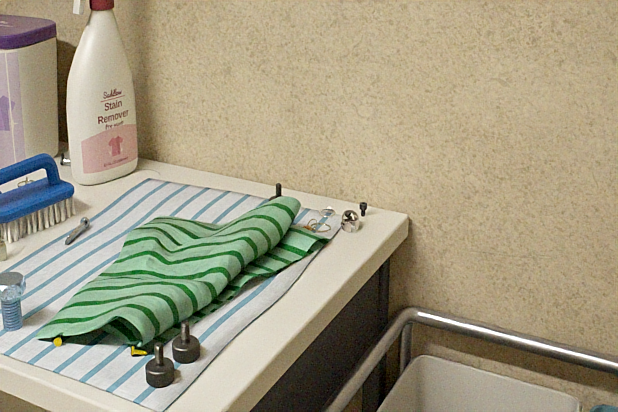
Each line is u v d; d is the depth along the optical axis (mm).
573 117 952
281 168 1152
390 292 1122
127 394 719
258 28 1113
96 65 1115
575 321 1012
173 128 1220
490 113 996
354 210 1081
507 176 1006
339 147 1102
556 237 997
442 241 1068
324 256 963
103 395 721
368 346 1066
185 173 1195
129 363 761
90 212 1071
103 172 1152
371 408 1126
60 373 746
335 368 976
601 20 910
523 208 1007
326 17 1063
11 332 806
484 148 1011
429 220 1069
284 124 1132
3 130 1170
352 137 1089
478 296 1064
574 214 980
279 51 1107
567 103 951
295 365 875
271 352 785
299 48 1092
